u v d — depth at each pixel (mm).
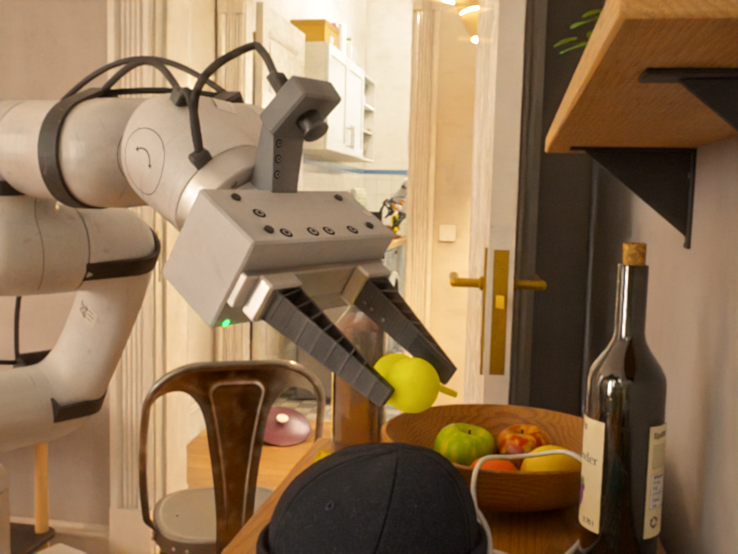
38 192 642
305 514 701
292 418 4172
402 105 8212
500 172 1285
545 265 2275
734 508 700
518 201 2257
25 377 819
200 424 4201
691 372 889
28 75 2498
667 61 366
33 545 2364
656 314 1121
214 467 1809
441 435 1017
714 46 329
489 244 1297
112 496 2548
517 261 2271
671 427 984
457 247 4109
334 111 5523
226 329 4354
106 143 573
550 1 2207
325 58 5273
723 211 781
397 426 1052
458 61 4023
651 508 780
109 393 2550
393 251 6323
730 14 277
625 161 933
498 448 1013
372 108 7057
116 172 581
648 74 384
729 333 740
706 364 822
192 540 1843
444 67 4037
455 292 4132
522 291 2274
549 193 2255
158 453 2555
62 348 841
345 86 5816
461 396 4177
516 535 884
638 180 932
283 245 455
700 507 821
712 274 813
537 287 1350
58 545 1082
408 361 439
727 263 758
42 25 2475
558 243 2263
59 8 2460
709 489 788
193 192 501
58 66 2478
